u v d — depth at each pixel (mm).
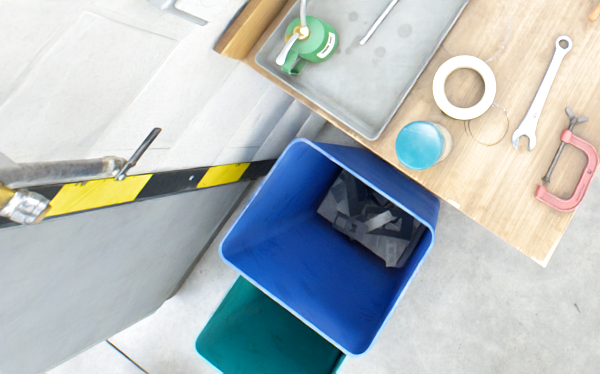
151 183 918
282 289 1101
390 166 1668
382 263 1566
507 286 1589
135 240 1155
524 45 934
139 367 1524
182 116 900
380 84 912
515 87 913
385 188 1203
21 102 580
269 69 893
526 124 890
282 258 1225
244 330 1351
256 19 887
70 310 1070
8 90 559
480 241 1623
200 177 1082
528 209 859
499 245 1620
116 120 749
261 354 1306
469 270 1600
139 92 761
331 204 1563
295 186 1328
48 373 1516
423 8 950
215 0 694
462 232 1629
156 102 808
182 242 1395
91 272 1062
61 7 559
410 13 948
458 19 946
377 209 1519
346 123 865
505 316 1566
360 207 1542
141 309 1393
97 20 613
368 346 1048
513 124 896
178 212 1273
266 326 1419
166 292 1487
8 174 508
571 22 946
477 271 1599
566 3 956
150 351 1533
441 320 1562
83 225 949
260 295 1486
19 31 530
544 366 1531
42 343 1042
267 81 1131
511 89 912
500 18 947
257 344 1331
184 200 1266
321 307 1127
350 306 1207
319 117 1621
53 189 698
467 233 1629
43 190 682
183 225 1341
